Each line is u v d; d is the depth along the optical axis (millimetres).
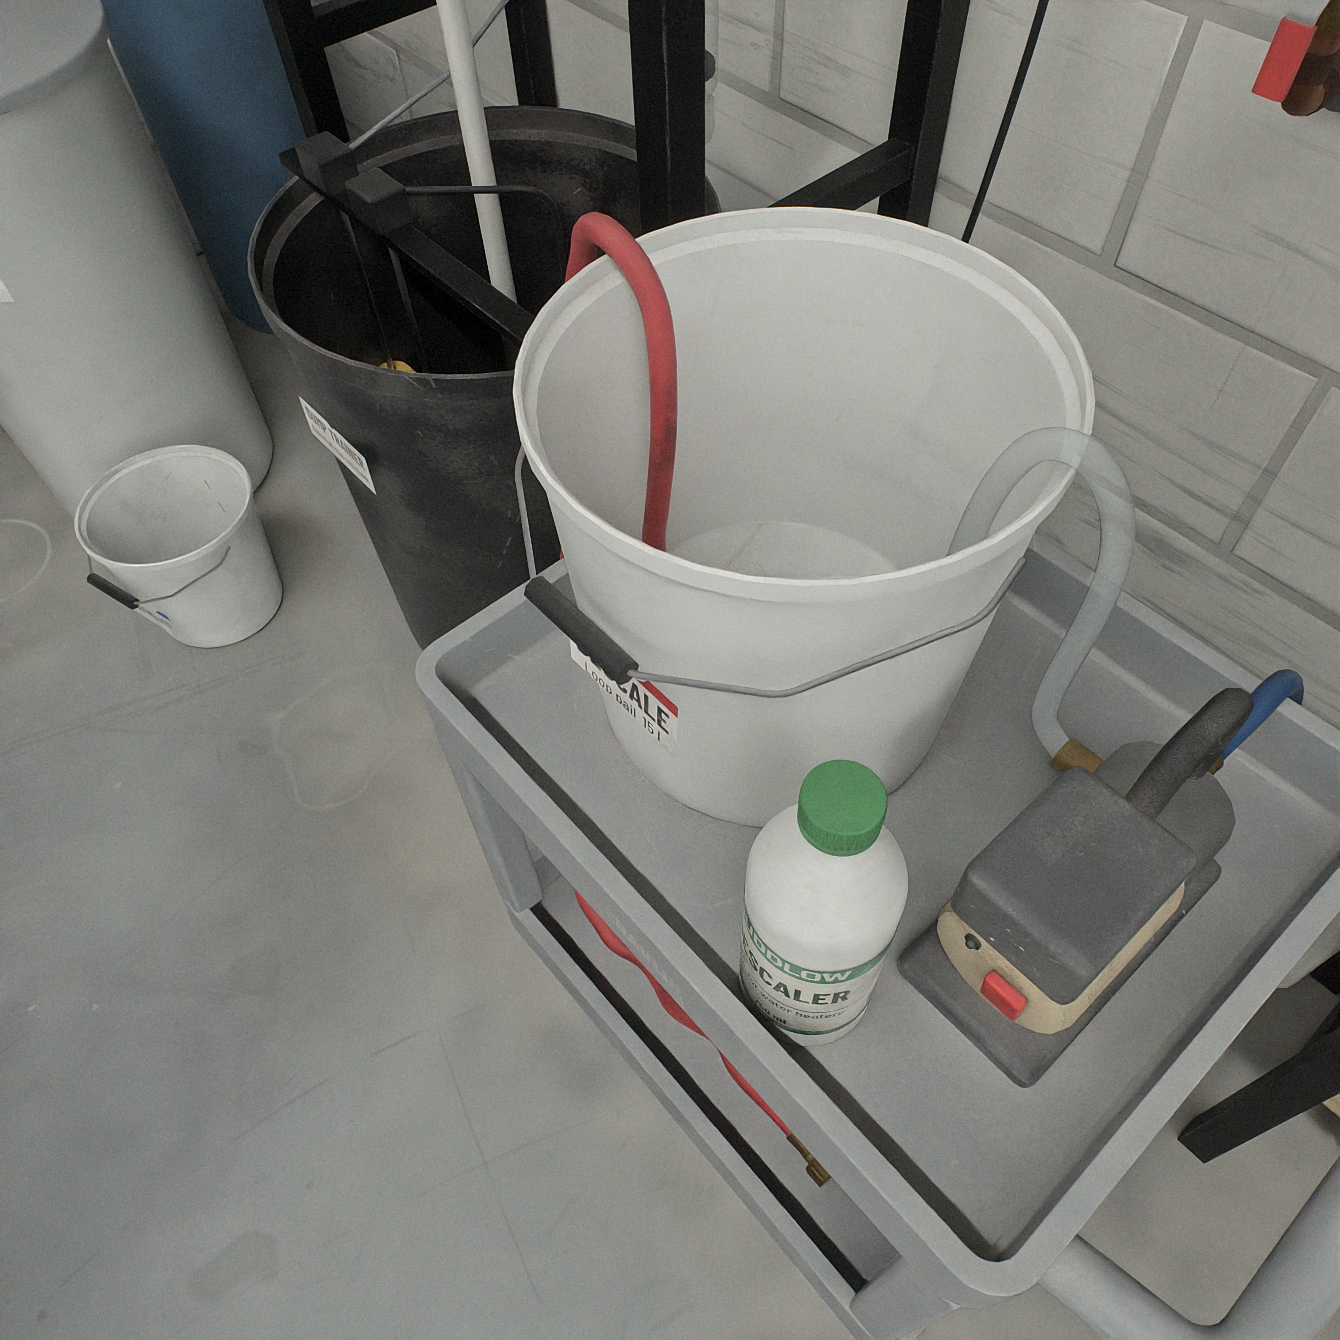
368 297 1191
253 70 1523
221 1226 1033
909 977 632
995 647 791
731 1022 577
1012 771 728
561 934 1047
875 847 479
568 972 967
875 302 656
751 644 514
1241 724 553
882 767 657
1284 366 833
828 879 475
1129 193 850
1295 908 648
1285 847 690
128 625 1477
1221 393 885
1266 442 880
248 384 1590
